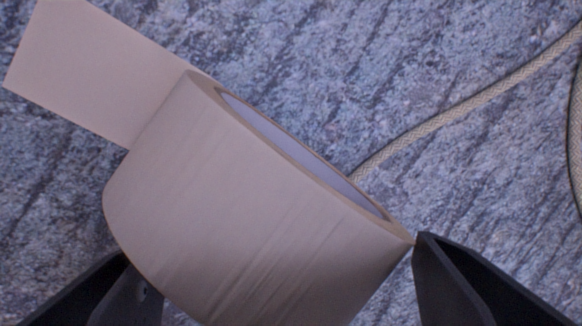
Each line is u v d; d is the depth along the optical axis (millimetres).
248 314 97
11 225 171
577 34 187
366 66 179
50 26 152
